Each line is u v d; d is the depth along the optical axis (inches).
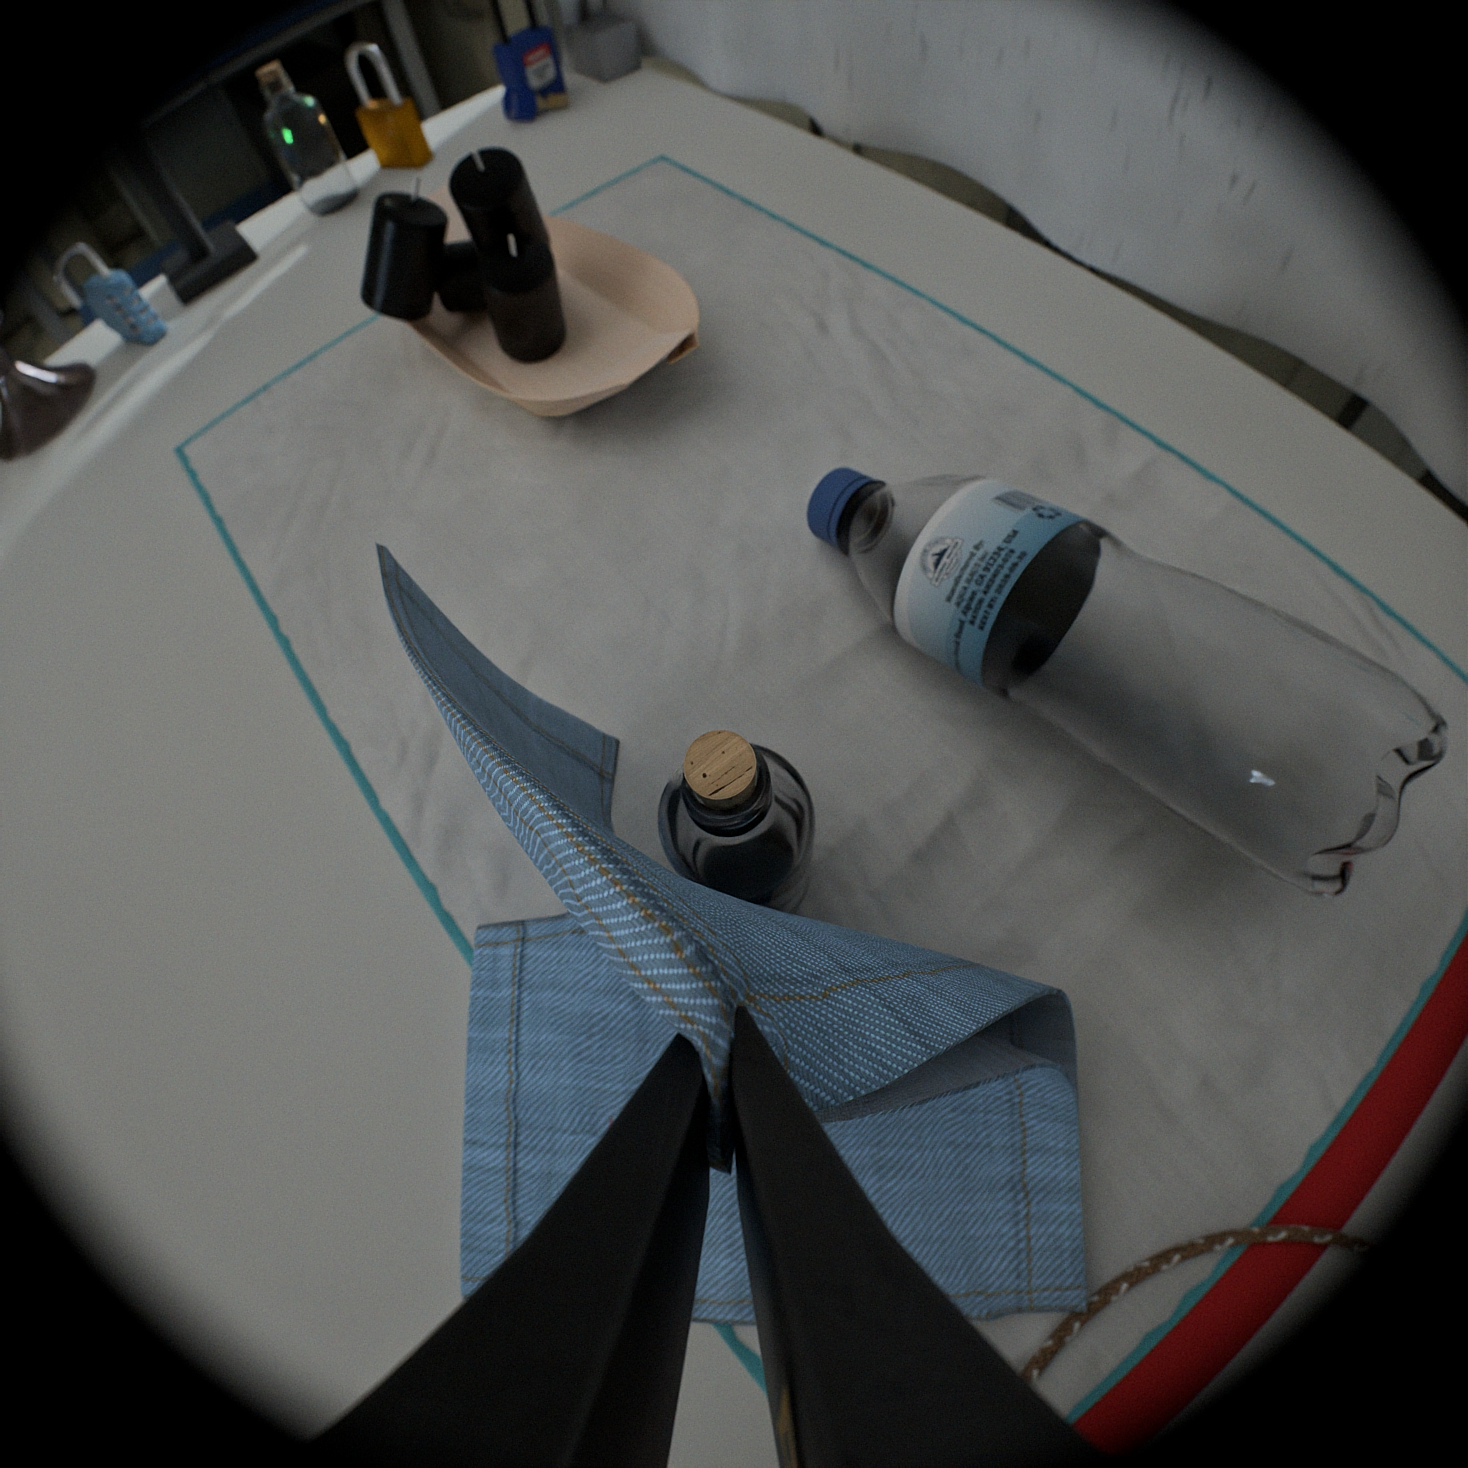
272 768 10.83
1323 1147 7.34
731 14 16.32
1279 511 11.05
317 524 12.84
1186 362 12.60
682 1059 3.11
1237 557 10.73
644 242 15.47
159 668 11.90
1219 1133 7.61
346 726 10.97
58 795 11.05
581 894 3.77
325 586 12.19
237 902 9.97
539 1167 8.12
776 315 13.94
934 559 8.64
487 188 11.53
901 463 12.07
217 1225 8.14
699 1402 7.04
